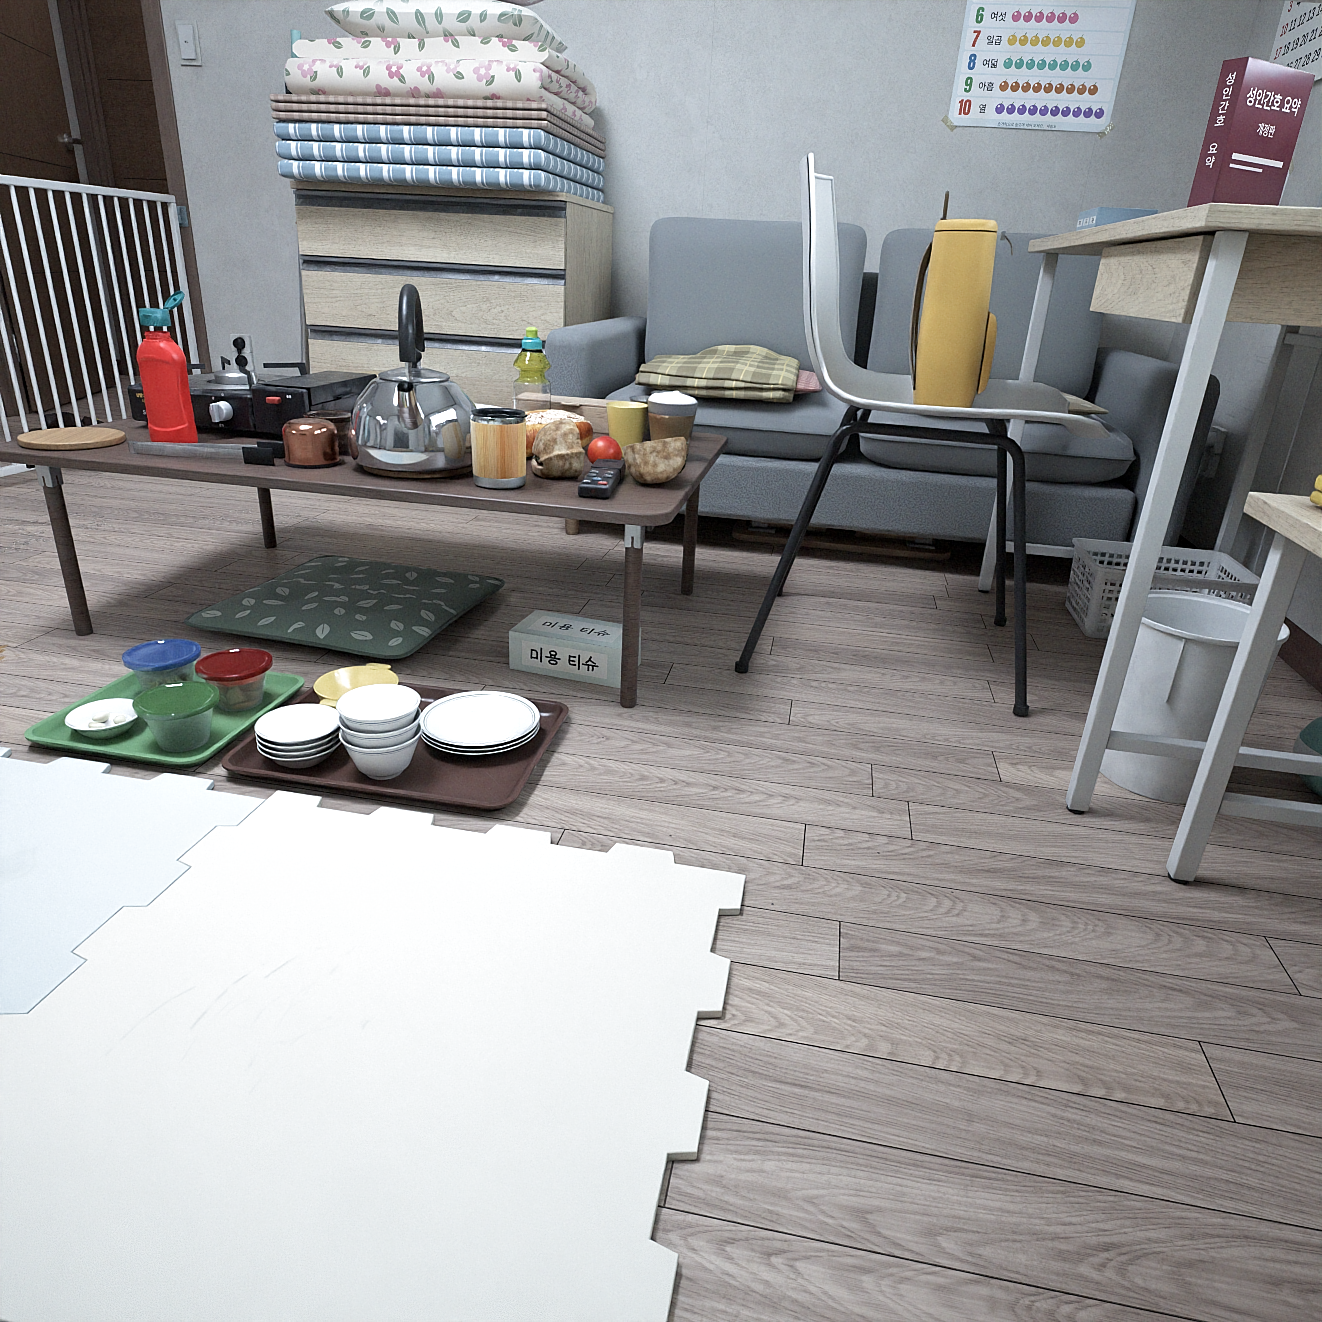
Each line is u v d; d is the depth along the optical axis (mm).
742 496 2136
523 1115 721
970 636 1785
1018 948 949
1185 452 1005
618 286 2784
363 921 920
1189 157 2391
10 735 1242
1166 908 1024
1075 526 2022
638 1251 626
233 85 2765
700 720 1392
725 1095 761
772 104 2522
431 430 1315
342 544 2125
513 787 1180
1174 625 1313
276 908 931
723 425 2084
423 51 2170
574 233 2351
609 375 2295
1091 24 2320
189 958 860
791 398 2036
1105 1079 797
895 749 1338
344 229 2367
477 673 1506
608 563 2097
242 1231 624
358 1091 734
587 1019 817
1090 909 1015
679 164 2623
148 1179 655
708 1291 614
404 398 1252
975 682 1579
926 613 1895
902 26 2398
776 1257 637
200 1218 631
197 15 2708
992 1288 625
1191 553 1911
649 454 1360
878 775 1266
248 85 2757
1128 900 1034
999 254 2268
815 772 1264
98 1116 700
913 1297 617
